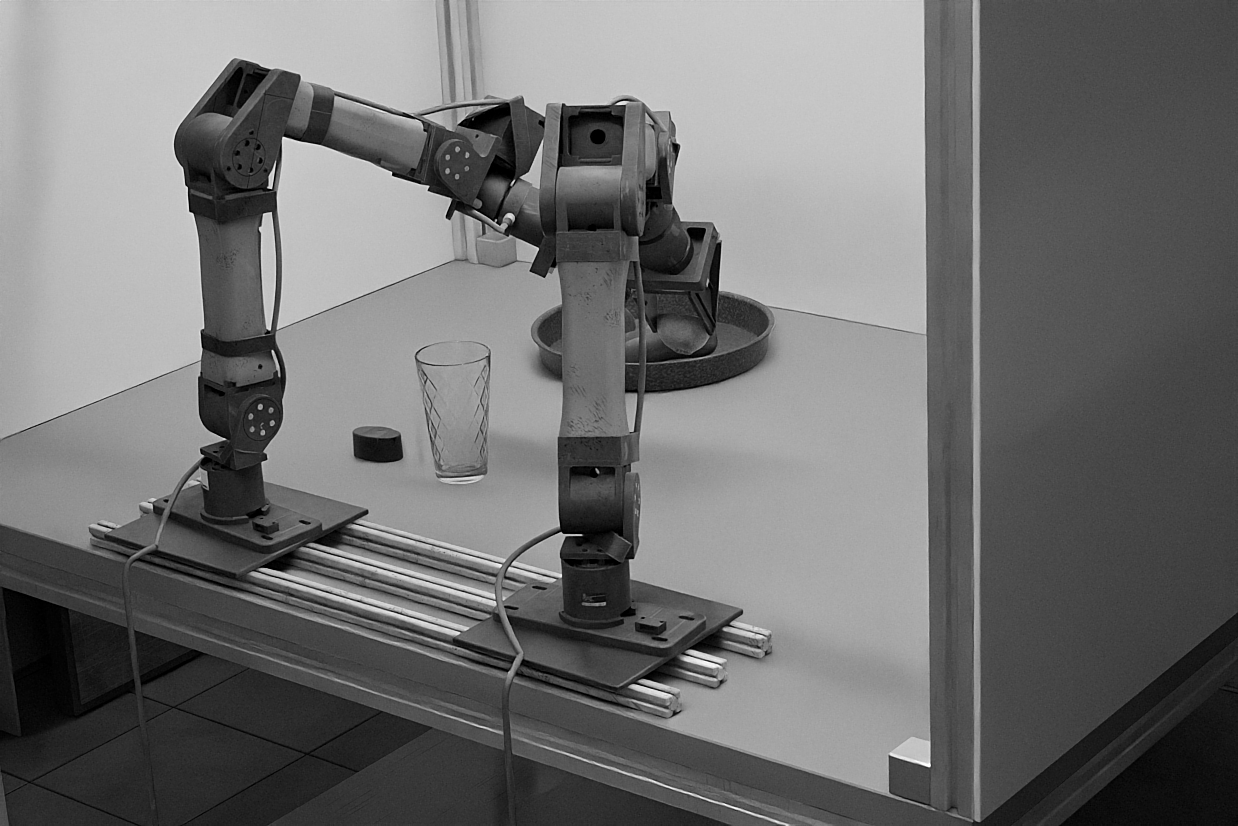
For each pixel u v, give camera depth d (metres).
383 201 3.406
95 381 3.067
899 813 2.095
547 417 2.948
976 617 1.987
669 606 2.391
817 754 2.166
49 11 2.915
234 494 2.594
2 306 2.937
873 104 3.093
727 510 2.667
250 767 4.092
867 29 3.066
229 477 2.587
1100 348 2.064
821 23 3.103
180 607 2.587
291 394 3.064
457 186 2.666
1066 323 2.010
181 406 3.044
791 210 3.215
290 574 2.570
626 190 2.293
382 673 2.446
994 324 1.920
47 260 2.977
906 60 3.046
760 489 2.715
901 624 2.392
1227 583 2.349
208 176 2.519
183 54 3.085
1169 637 2.269
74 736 4.222
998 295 1.917
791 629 2.394
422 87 3.427
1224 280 2.227
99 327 3.057
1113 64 1.995
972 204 1.876
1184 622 2.289
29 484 2.834
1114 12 1.981
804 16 3.115
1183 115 2.107
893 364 3.056
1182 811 3.304
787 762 2.155
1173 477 2.217
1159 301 2.133
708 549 2.576
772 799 2.189
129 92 3.029
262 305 2.571
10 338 2.954
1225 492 2.309
